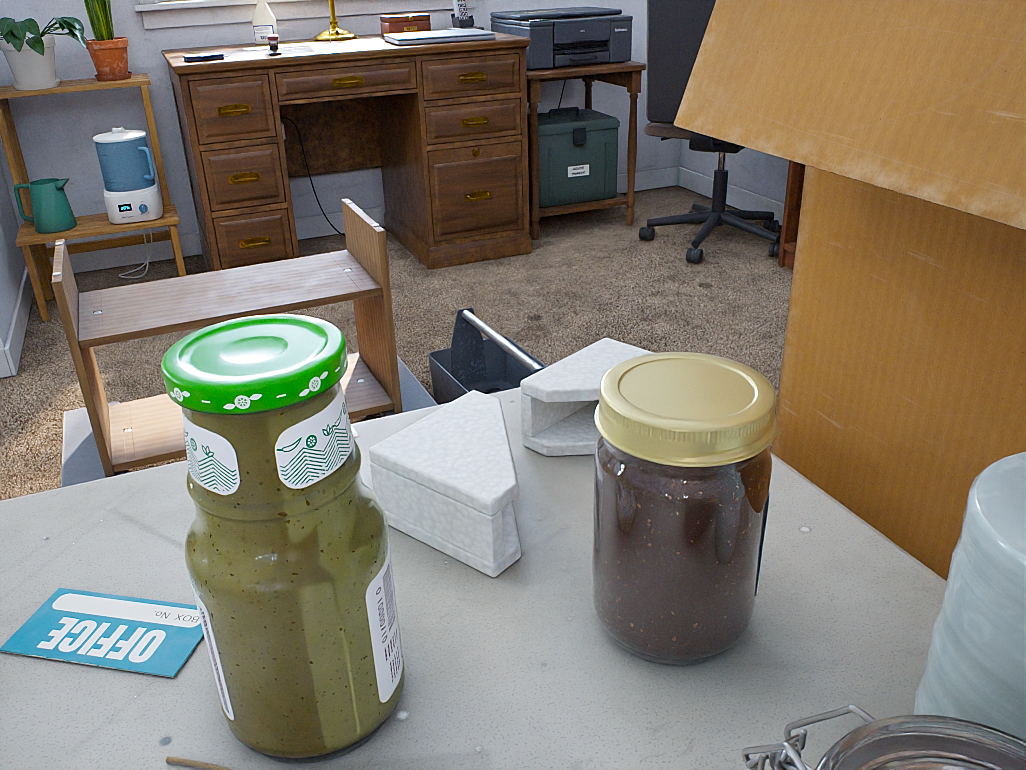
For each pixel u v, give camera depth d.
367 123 3.364
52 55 2.736
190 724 0.353
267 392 0.268
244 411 0.269
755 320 2.611
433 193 3.012
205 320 1.607
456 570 0.437
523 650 0.386
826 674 0.367
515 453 0.537
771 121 0.430
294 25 3.168
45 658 0.389
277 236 2.856
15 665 0.385
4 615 0.416
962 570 0.266
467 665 0.379
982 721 0.260
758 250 3.205
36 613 0.414
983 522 0.253
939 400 0.483
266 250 2.861
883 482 0.537
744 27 0.455
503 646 0.389
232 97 2.629
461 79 2.876
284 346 0.294
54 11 2.858
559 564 0.439
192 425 0.282
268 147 2.736
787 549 0.444
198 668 0.382
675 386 0.349
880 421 0.530
